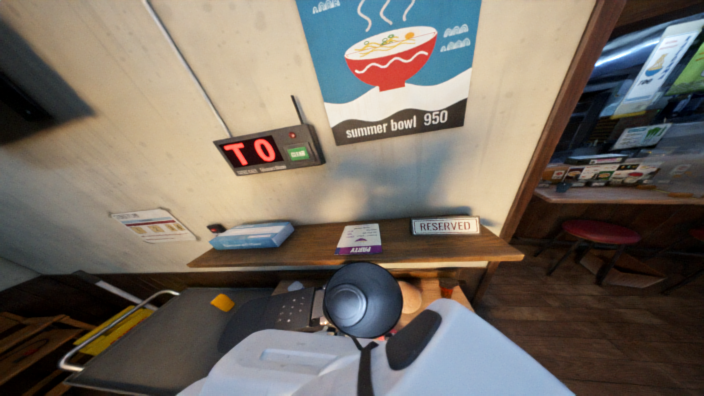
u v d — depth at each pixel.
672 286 1.024
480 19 0.256
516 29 0.259
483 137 0.355
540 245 1.621
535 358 0.859
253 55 0.307
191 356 0.556
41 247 0.847
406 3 0.250
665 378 0.736
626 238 0.957
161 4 0.278
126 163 0.481
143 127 0.411
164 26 0.294
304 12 0.265
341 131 0.368
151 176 0.502
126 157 0.469
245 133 0.397
